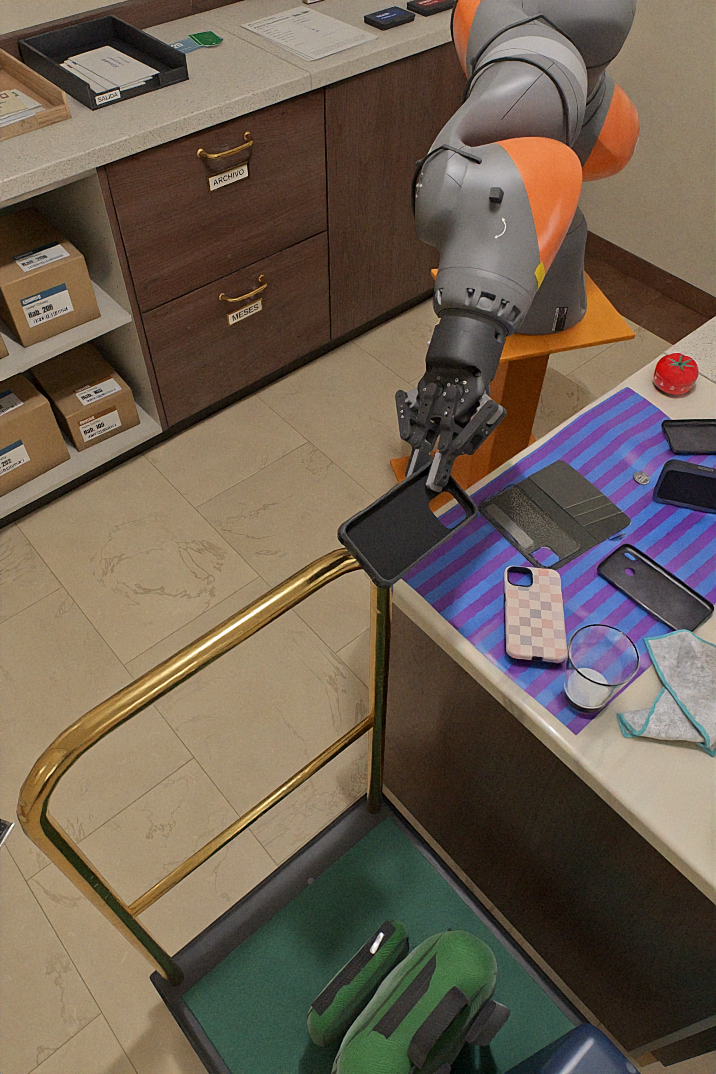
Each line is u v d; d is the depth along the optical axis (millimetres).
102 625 1963
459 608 1088
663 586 1106
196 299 2053
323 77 1884
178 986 1312
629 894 1078
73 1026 1430
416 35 1998
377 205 2281
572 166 799
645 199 2697
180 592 2025
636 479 1232
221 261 2033
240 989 1305
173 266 1944
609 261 2932
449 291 805
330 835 1467
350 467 2298
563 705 997
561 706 996
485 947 1012
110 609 1993
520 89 852
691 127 2448
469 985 965
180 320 2060
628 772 944
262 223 2046
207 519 2176
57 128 1678
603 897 1148
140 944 1087
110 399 2133
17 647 1924
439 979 969
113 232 1782
